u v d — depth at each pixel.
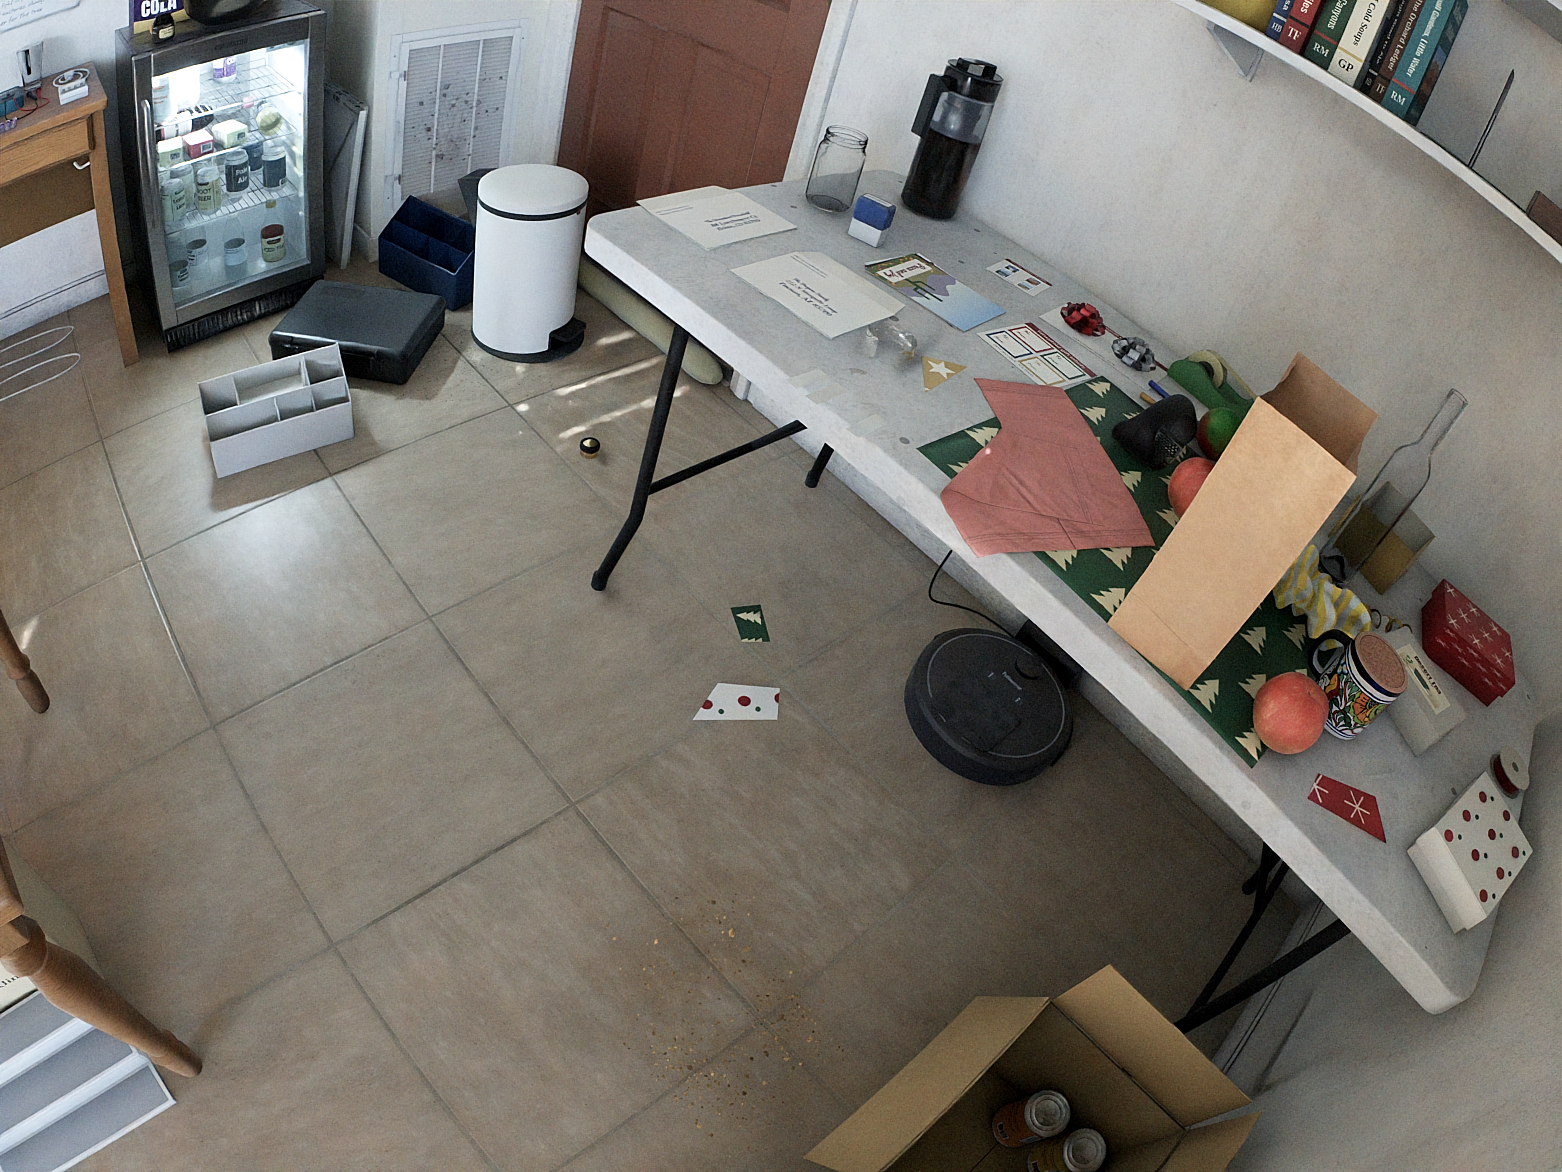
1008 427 1.071
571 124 2.267
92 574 1.477
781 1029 1.261
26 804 1.147
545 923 1.296
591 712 1.562
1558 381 0.871
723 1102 1.168
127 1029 0.772
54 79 1.426
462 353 2.139
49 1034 0.855
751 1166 1.108
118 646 1.397
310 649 1.508
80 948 0.984
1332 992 1.119
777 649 1.741
